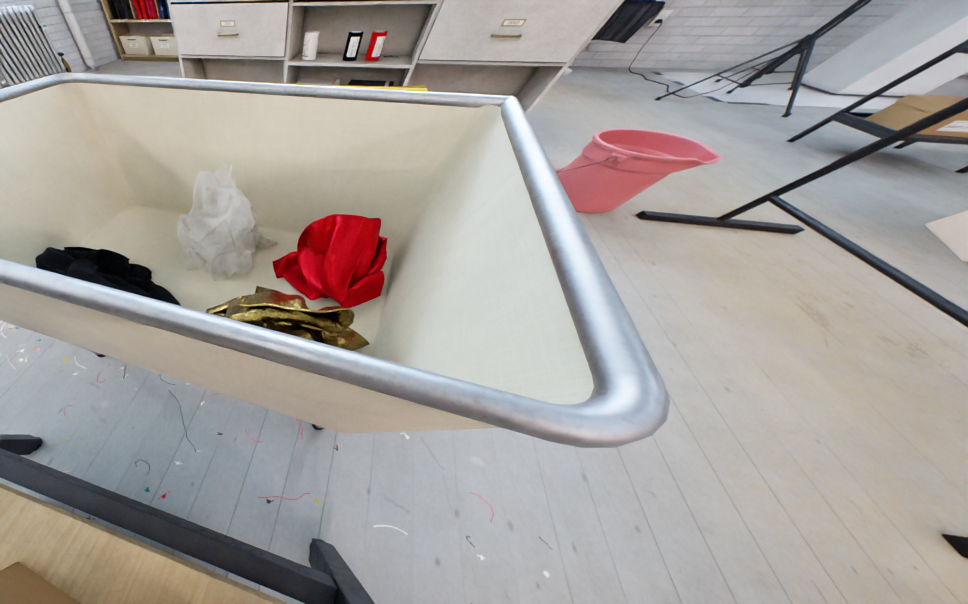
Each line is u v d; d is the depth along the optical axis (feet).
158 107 1.437
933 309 2.783
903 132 2.615
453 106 1.055
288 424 2.247
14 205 1.463
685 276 3.157
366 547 1.759
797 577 1.624
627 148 3.829
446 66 6.058
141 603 1.150
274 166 1.527
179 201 2.033
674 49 8.527
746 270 3.191
